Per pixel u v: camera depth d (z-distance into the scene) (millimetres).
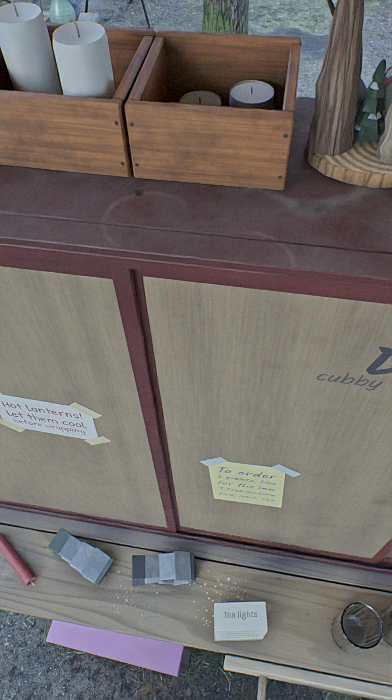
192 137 401
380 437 580
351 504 752
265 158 405
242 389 548
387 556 941
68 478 851
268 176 418
